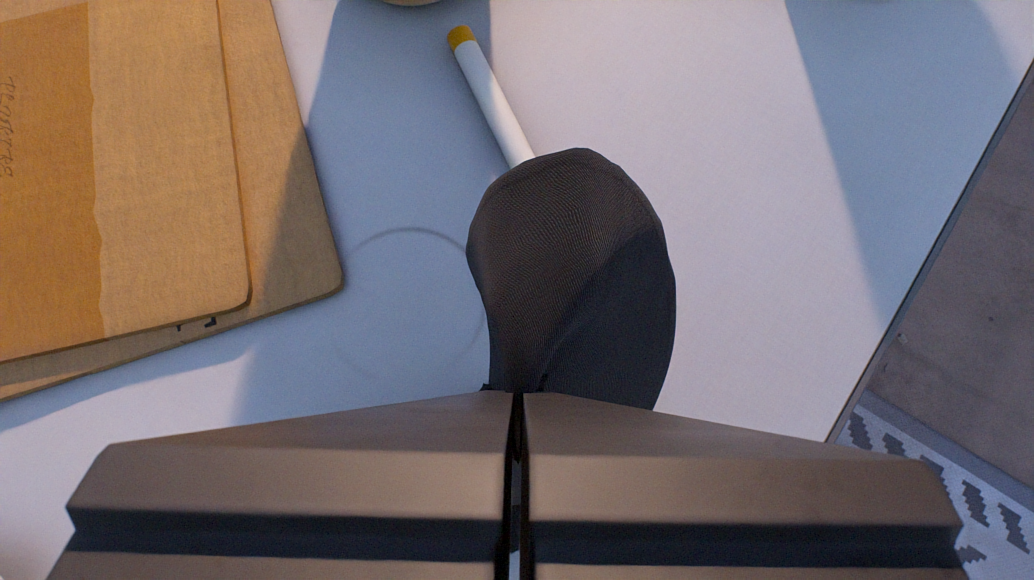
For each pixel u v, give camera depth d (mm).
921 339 953
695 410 251
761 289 264
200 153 279
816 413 249
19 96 289
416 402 95
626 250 153
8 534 245
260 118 288
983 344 947
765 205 275
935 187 275
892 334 257
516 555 238
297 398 257
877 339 257
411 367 259
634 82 294
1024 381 929
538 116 290
